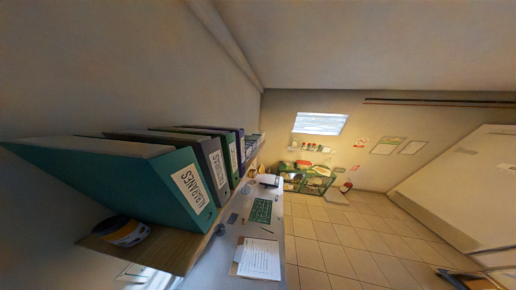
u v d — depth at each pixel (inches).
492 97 48.38
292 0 14.83
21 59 5.80
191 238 9.19
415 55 25.37
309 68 34.68
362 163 79.85
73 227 8.37
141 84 10.77
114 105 9.29
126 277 12.42
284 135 77.51
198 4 13.55
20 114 6.00
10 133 5.86
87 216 8.94
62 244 8.03
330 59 28.88
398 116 58.78
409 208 74.13
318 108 63.34
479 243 48.59
